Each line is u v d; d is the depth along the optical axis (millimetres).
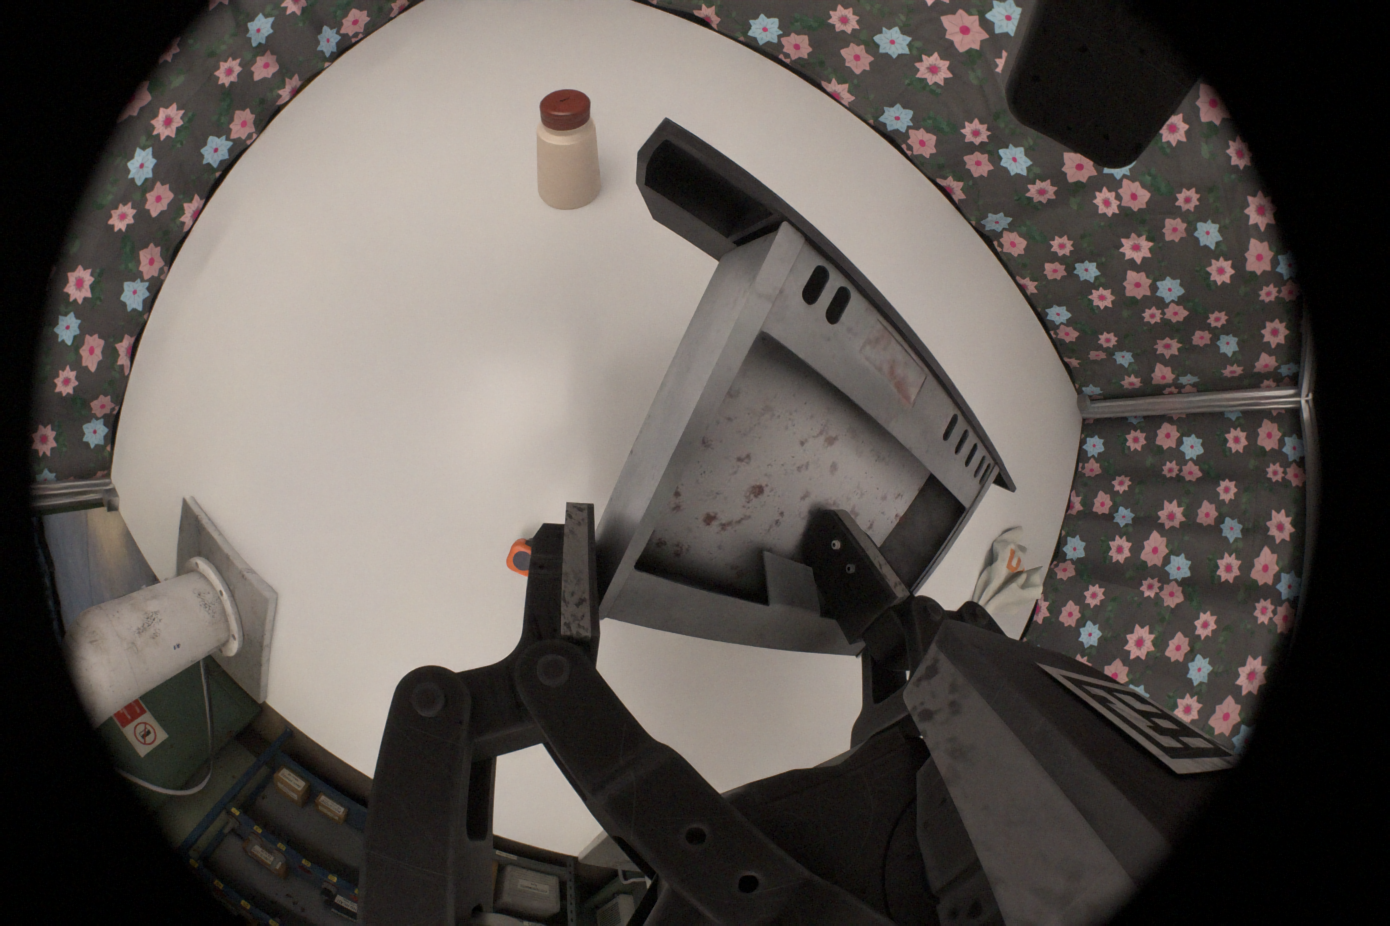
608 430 297
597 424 295
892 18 196
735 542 109
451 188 261
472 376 272
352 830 682
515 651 51
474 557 272
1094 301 341
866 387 72
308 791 650
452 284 266
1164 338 249
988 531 408
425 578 261
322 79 193
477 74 255
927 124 321
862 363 70
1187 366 224
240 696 694
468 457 272
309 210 220
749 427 97
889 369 73
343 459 244
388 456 255
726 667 320
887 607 76
